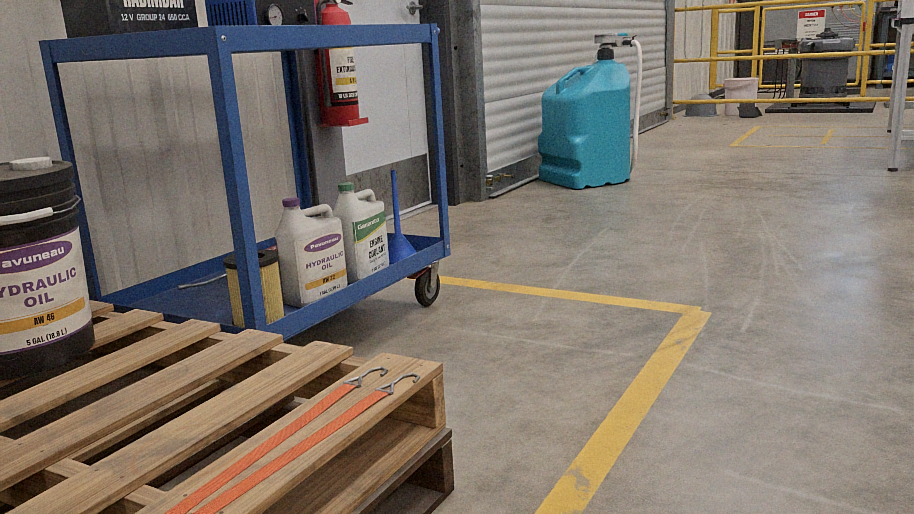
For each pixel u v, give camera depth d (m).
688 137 5.982
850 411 1.639
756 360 1.915
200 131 2.493
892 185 3.834
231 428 1.201
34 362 1.424
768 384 1.783
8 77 1.943
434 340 2.164
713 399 1.726
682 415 1.662
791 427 1.587
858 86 9.564
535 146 4.587
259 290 1.700
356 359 1.449
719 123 6.752
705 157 5.000
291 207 1.945
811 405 1.674
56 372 1.760
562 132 4.194
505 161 4.248
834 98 6.586
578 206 3.771
